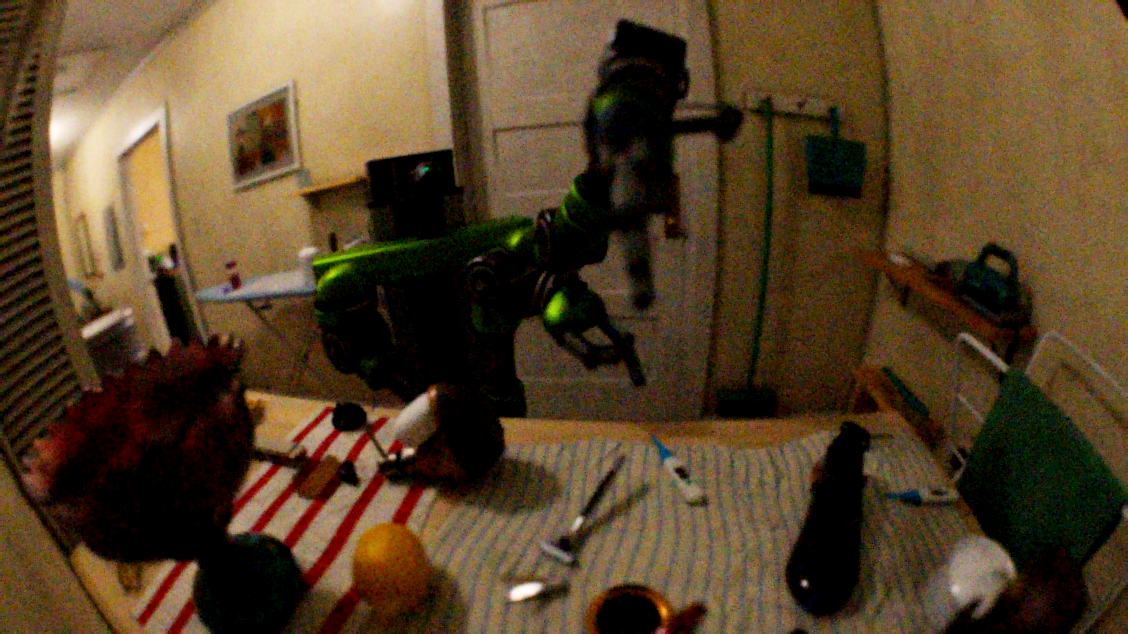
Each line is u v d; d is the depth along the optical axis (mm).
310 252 1333
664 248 1552
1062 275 375
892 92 992
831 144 1120
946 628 105
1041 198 413
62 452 150
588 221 517
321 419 603
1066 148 270
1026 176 453
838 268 1367
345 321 756
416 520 411
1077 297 325
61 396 337
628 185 250
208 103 1452
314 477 473
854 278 1367
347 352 755
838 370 1537
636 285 267
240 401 252
